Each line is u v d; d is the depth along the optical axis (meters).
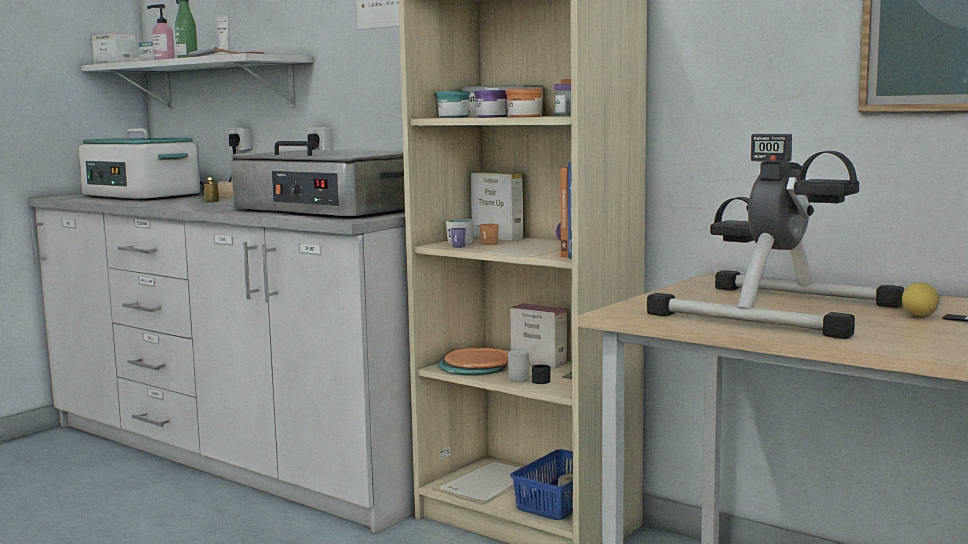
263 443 2.964
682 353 2.634
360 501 2.736
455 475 2.907
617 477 2.109
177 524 2.832
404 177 2.678
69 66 3.664
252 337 2.924
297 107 3.410
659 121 2.578
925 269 2.227
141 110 3.919
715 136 2.489
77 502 3.006
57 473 3.253
